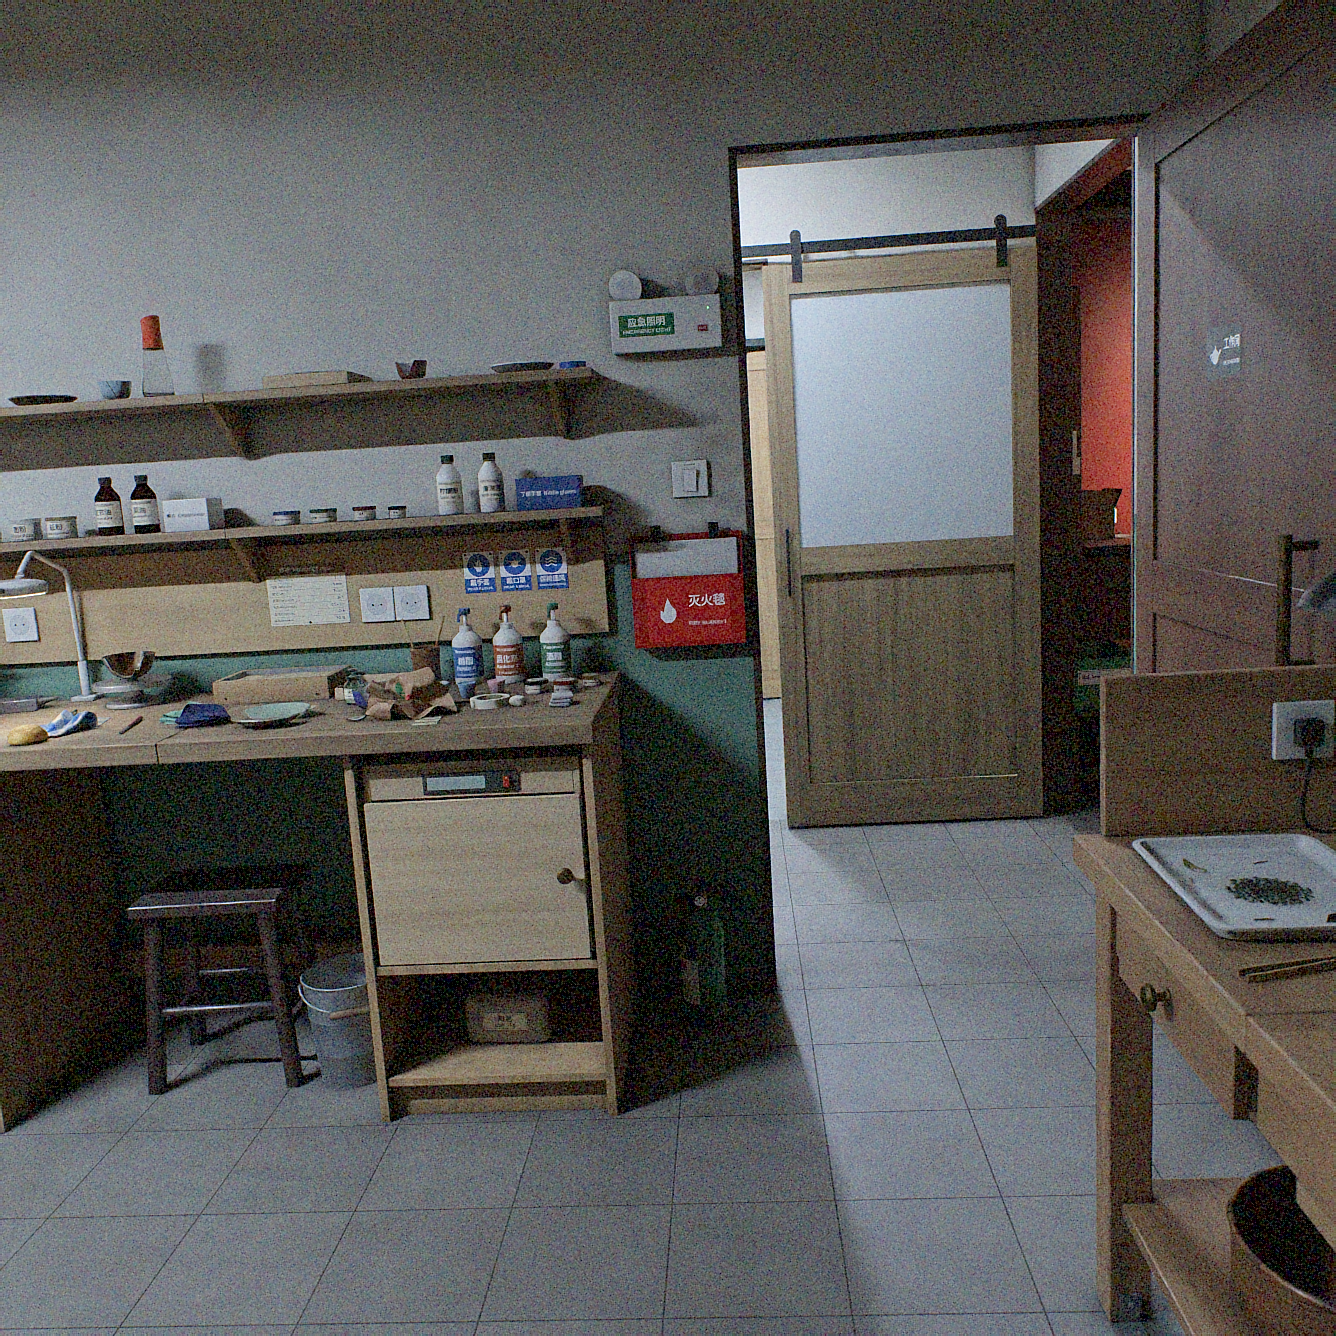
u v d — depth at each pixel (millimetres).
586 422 2841
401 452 2877
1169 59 2639
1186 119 2384
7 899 2629
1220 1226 1716
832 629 4291
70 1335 1929
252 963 3053
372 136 2761
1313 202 1911
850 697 4329
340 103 2752
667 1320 1879
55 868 2817
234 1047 2920
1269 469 2115
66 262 2847
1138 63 2644
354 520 2866
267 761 3026
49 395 2739
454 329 2822
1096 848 1697
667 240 2762
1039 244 4102
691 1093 2567
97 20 2752
